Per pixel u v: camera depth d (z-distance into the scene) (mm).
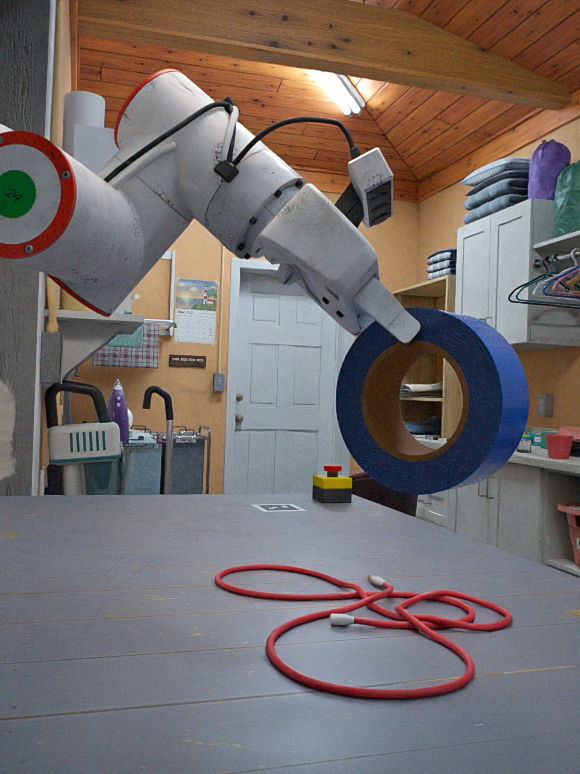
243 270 5181
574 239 3303
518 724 529
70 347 1863
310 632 722
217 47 3284
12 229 450
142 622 735
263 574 947
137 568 956
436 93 4148
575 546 2852
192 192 553
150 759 462
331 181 5257
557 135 3878
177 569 958
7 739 481
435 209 5212
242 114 4579
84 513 1357
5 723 503
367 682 600
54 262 477
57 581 878
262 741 491
